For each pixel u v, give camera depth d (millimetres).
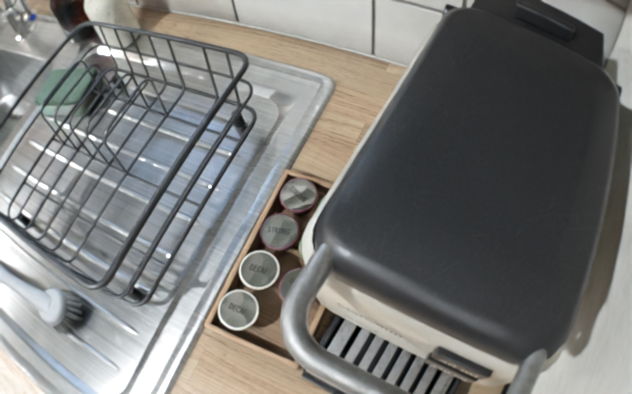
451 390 330
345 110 521
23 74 735
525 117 202
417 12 465
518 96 208
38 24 697
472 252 173
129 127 545
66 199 474
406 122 206
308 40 582
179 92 565
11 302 438
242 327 378
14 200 481
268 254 410
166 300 432
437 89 214
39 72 464
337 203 190
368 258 177
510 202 181
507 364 171
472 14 241
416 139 200
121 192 499
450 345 181
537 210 178
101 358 401
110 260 458
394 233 180
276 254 438
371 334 381
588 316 264
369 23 513
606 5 321
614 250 260
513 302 161
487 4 300
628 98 299
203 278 434
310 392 375
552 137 195
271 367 389
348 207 188
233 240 451
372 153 200
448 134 200
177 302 424
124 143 502
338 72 551
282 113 528
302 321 169
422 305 170
